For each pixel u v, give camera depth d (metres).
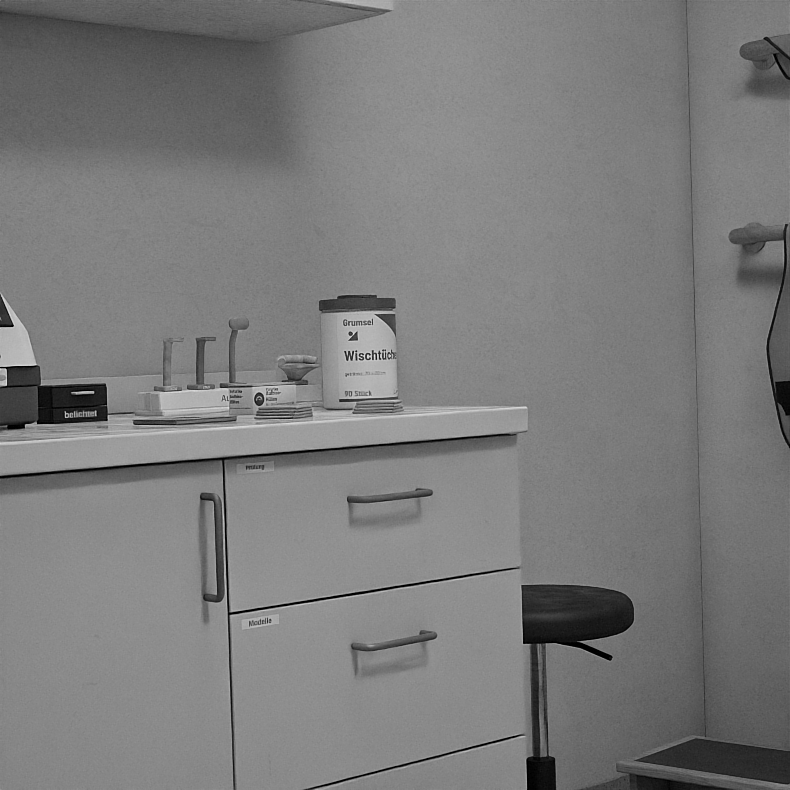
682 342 3.831
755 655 3.782
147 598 2.165
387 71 3.231
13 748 2.036
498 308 3.433
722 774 3.277
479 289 3.397
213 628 2.235
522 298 3.480
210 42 2.954
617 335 3.680
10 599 2.034
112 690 2.130
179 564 2.199
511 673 2.613
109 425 2.380
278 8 2.721
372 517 2.422
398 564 2.456
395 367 2.723
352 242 3.172
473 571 2.558
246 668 2.271
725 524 3.825
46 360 2.736
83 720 2.102
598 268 3.638
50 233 2.741
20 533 2.043
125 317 2.837
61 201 2.754
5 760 2.029
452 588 2.528
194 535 2.214
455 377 3.352
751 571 3.781
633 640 3.716
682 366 3.831
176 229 2.906
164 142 2.889
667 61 3.796
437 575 2.508
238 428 2.235
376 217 3.212
